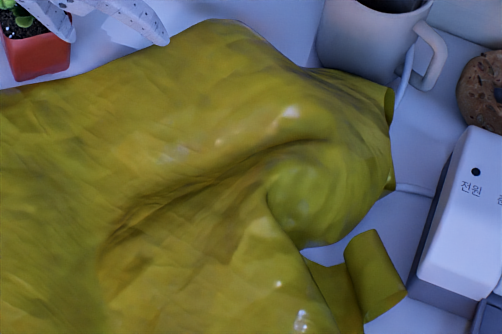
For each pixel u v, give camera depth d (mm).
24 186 651
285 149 601
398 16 667
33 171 667
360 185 615
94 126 704
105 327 605
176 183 657
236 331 541
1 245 618
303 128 631
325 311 533
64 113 708
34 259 613
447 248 573
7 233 623
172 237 601
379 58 705
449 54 765
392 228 661
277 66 659
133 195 664
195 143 666
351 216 621
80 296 613
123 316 603
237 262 554
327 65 742
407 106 730
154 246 606
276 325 528
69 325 593
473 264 568
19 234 623
